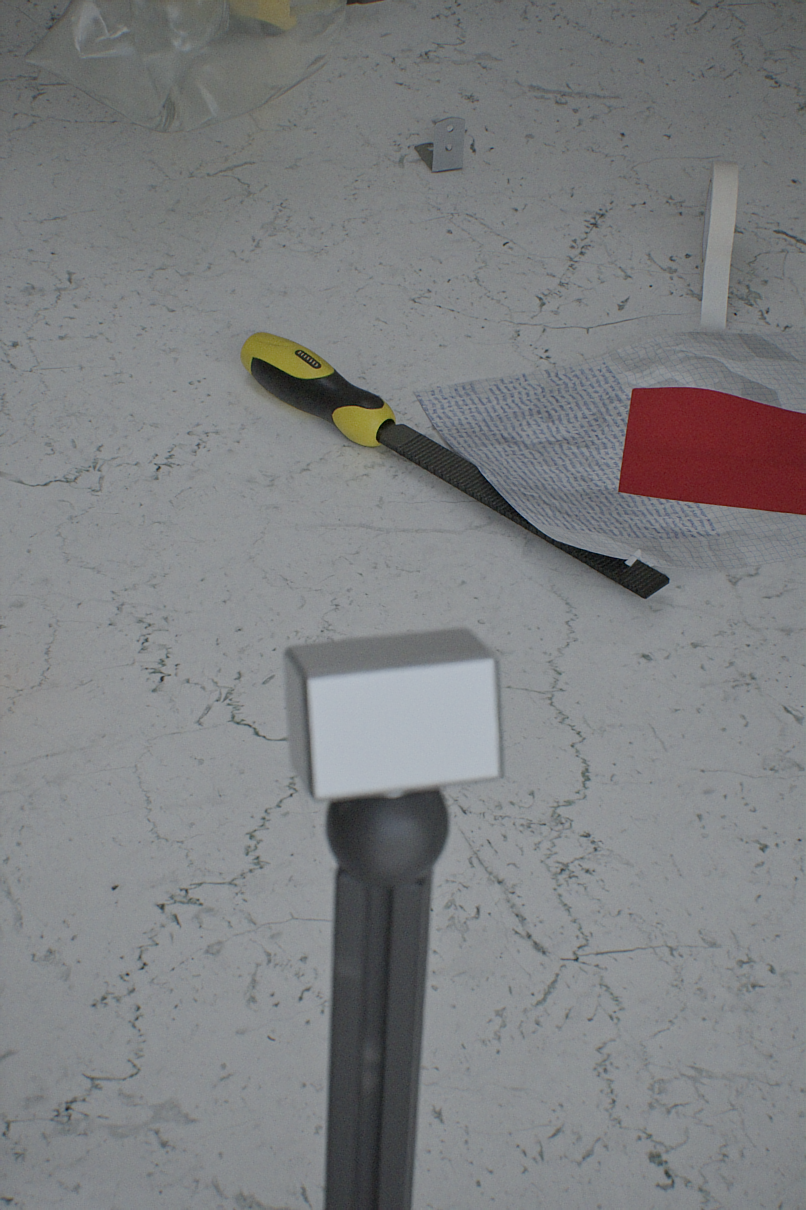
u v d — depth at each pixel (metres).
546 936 1.204
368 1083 0.610
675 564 1.420
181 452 1.499
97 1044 1.142
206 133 1.802
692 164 1.794
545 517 1.425
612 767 1.298
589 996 1.175
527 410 1.546
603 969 1.189
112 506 1.455
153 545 1.428
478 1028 1.157
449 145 1.803
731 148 1.814
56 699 1.323
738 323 1.634
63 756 1.289
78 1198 1.076
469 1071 1.137
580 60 1.912
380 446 1.512
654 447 1.519
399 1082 0.602
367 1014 0.596
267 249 1.683
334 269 1.666
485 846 1.249
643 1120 1.120
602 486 1.485
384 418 1.494
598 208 1.742
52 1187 1.080
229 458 1.496
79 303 1.622
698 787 1.289
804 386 1.574
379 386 1.562
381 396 1.553
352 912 0.571
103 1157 1.093
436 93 1.863
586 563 1.410
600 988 1.179
